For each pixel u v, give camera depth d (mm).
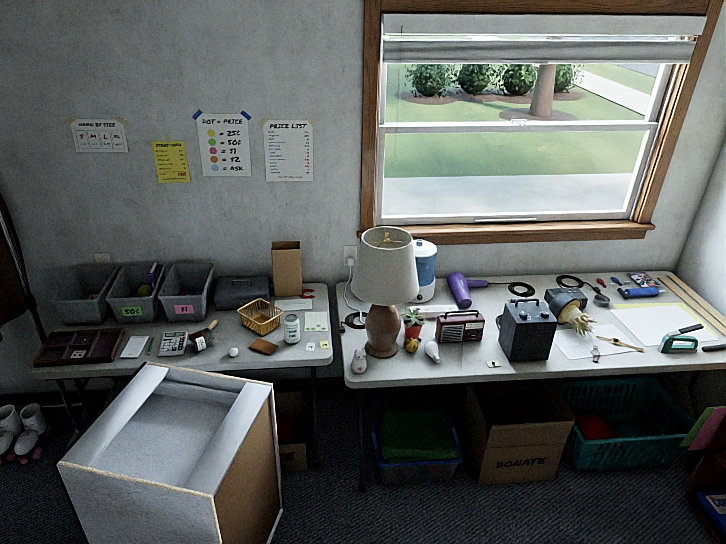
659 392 2743
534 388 2676
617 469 2611
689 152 2537
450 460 2428
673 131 2457
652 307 2537
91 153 2277
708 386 2677
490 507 2425
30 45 2044
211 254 2580
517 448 2415
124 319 2341
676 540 2299
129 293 2532
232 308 2459
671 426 2643
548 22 2133
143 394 1868
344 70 2198
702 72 2343
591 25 2154
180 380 2010
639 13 2191
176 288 2531
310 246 2608
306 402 2986
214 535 1601
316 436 2492
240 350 2214
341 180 2446
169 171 2347
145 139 2267
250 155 2346
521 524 2354
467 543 2272
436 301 2558
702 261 2687
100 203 2395
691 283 2770
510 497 2472
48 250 2490
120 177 2342
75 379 2316
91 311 2299
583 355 2216
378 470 2593
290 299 2554
